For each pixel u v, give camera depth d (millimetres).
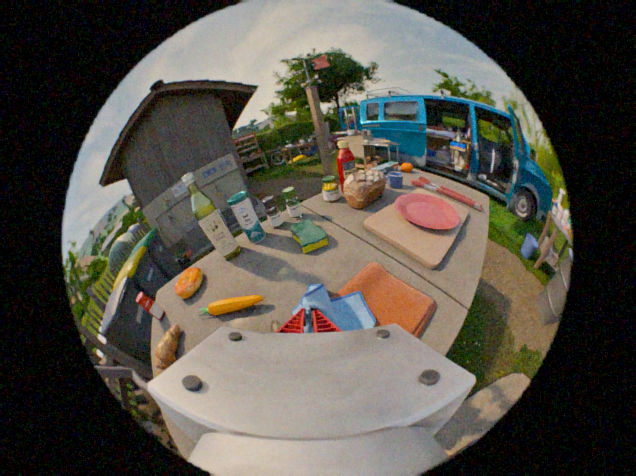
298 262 350
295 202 463
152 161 1291
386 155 3082
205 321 260
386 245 335
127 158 854
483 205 363
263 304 280
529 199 673
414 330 177
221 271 378
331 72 4220
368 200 457
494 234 1119
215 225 337
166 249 1389
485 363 366
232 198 365
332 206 519
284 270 340
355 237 376
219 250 374
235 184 2513
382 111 2403
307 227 404
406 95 1793
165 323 254
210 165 2056
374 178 433
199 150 1808
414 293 222
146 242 956
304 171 4348
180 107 1112
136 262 696
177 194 1890
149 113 733
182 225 2115
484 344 478
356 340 53
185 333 235
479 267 215
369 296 243
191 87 892
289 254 377
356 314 220
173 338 199
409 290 230
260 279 332
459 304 184
